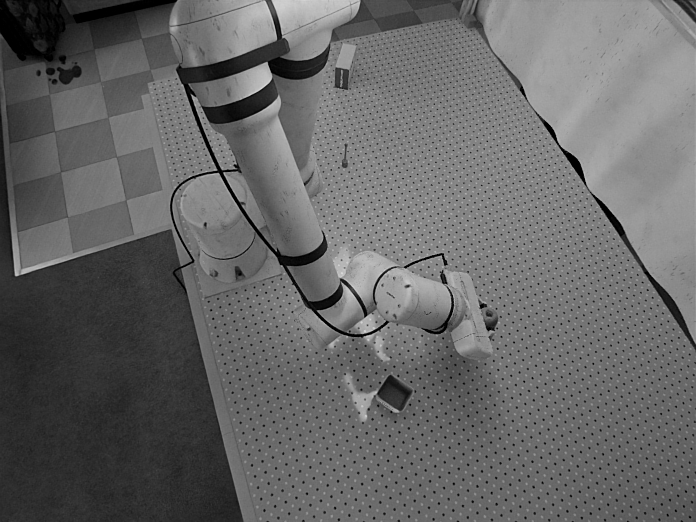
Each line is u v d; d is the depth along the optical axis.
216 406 1.177
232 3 0.562
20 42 2.657
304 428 1.163
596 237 1.452
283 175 0.718
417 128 1.605
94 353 2.074
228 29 0.568
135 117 2.669
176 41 0.579
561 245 1.433
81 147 2.559
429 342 1.277
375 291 0.933
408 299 0.845
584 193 1.524
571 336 1.305
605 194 1.485
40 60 2.831
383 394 1.206
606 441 1.185
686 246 1.253
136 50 2.905
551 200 1.504
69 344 2.085
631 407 1.226
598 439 1.186
